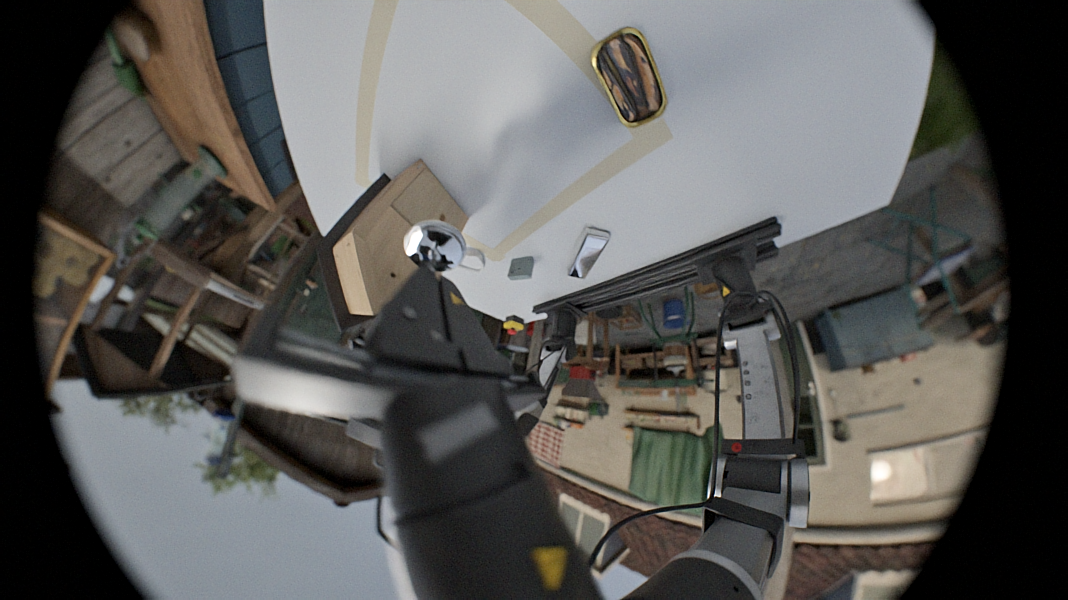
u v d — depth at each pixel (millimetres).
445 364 72
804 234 192
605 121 192
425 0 89
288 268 1508
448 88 181
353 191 356
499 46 136
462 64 155
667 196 257
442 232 149
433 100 195
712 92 119
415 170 270
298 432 1146
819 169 105
